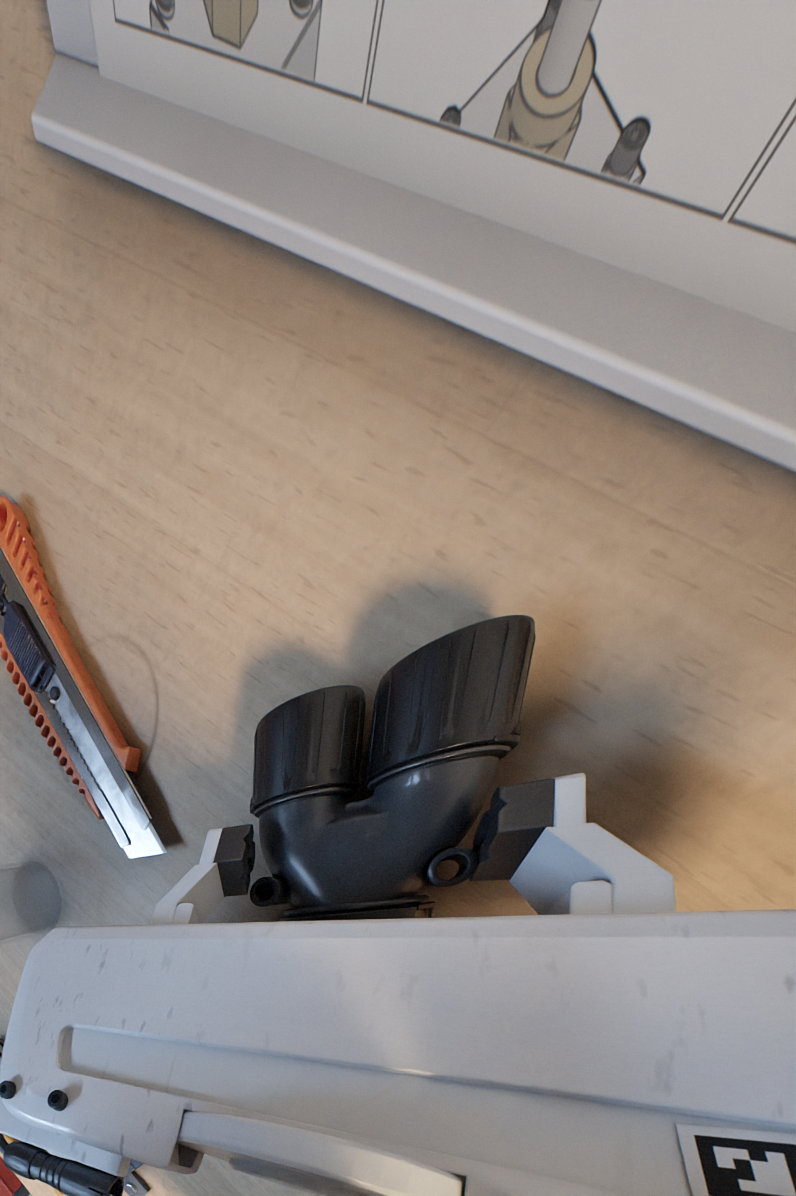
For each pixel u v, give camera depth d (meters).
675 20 0.060
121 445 0.141
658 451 0.086
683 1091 0.061
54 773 0.211
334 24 0.078
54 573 0.171
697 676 0.093
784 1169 0.056
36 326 0.142
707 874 0.103
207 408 0.125
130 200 0.118
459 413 0.099
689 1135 0.061
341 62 0.081
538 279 0.080
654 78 0.064
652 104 0.065
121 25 0.097
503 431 0.096
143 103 0.102
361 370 0.105
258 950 0.102
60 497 0.159
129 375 0.133
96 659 0.175
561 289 0.079
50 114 0.110
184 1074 0.102
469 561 0.106
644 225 0.072
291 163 0.092
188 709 0.161
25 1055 0.126
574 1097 0.068
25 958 0.286
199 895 0.134
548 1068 0.069
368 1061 0.082
